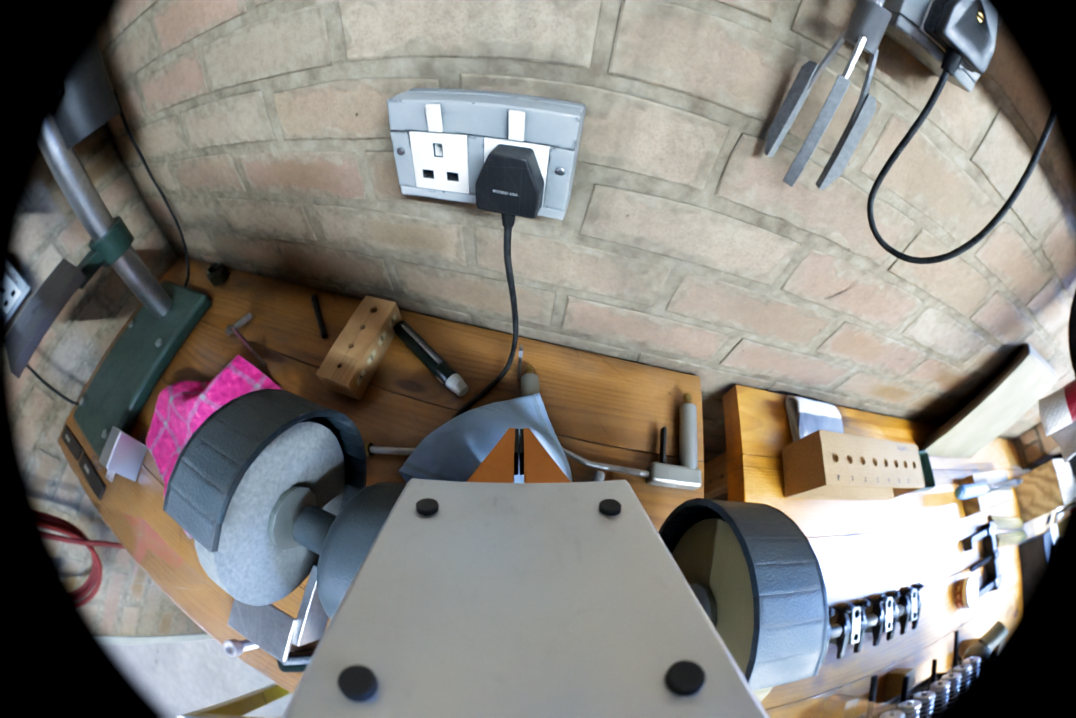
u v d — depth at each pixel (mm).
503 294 402
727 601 151
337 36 182
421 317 453
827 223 236
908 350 317
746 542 143
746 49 156
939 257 131
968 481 320
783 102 169
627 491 90
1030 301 169
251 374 334
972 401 315
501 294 403
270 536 153
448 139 217
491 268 372
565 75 202
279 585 156
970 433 322
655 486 348
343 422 225
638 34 168
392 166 283
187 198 345
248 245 417
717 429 584
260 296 439
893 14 77
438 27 179
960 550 257
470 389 397
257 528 143
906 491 304
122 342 302
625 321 398
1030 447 335
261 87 213
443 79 214
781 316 336
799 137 191
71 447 181
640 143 232
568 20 169
